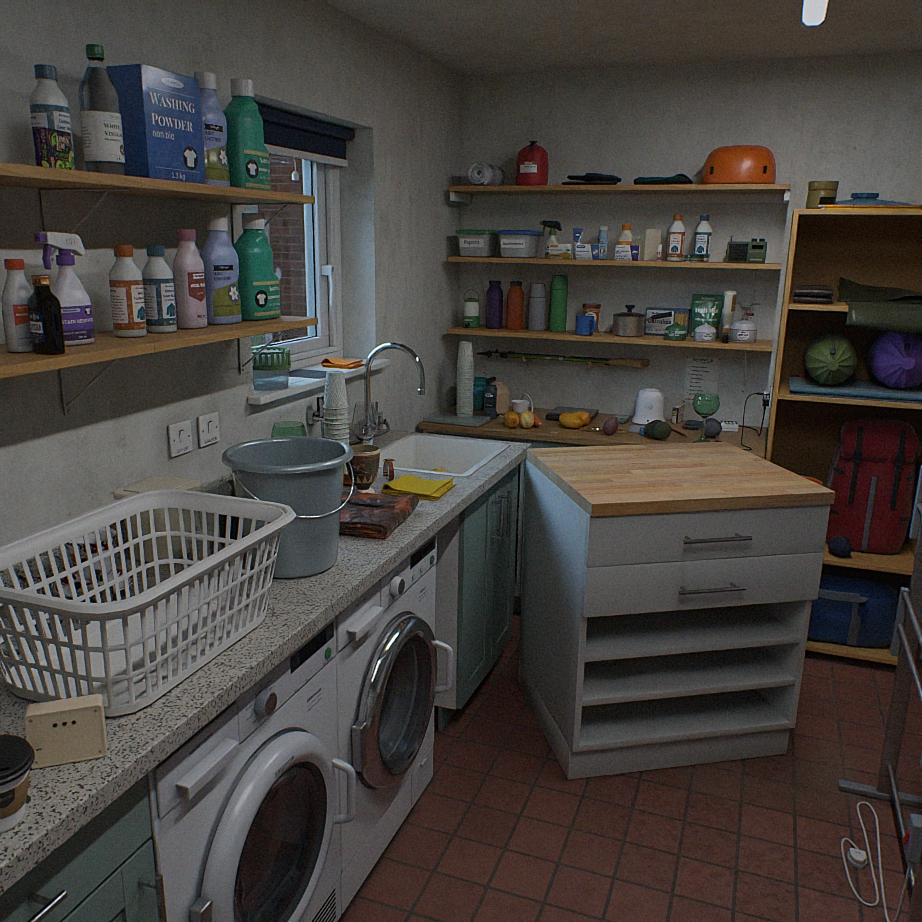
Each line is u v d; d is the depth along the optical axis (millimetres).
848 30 2884
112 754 1221
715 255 3594
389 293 3308
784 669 2739
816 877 2243
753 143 3441
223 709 1409
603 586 2420
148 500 1724
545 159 3596
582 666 2505
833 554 3357
